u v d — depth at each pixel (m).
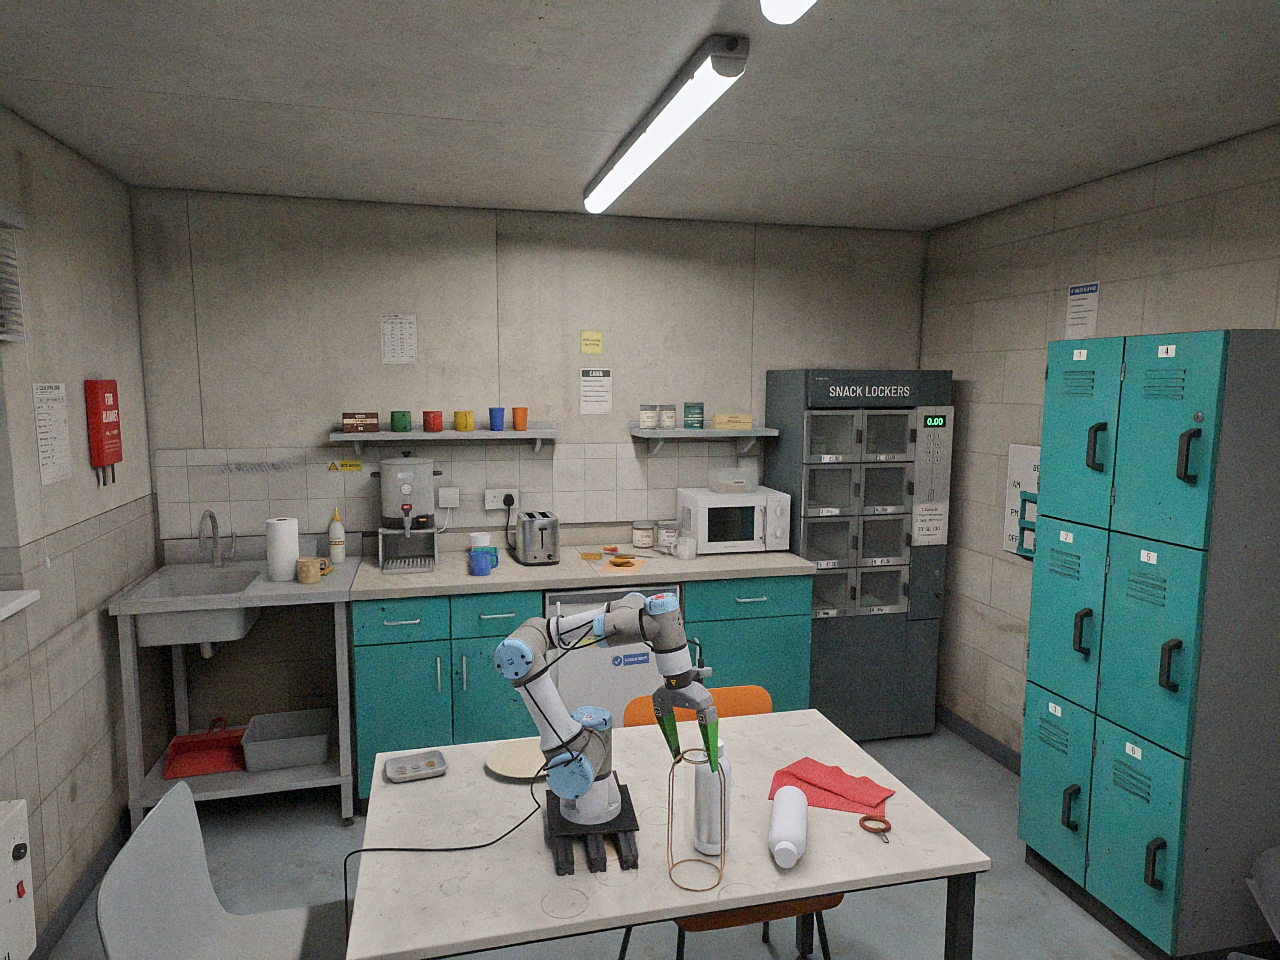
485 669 3.131
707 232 3.764
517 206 3.471
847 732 3.736
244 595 2.884
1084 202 3.075
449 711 3.118
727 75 1.777
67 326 2.619
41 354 2.441
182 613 2.880
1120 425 2.378
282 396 3.415
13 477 2.261
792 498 3.645
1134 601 2.349
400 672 3.055
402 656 3.049
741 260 3.819
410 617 3.038
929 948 2.439
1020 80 2.023
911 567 3.711
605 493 3.792
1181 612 2.206
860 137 2.481
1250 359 2.097
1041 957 2.411
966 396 3.759
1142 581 2.319
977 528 3.708
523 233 3.567
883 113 2.262
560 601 3.188
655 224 3.701
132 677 2.838
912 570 3.714
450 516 3.634
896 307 4.039
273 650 3.531
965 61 1.902
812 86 2.055
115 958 1.429
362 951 1.346
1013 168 2.848
